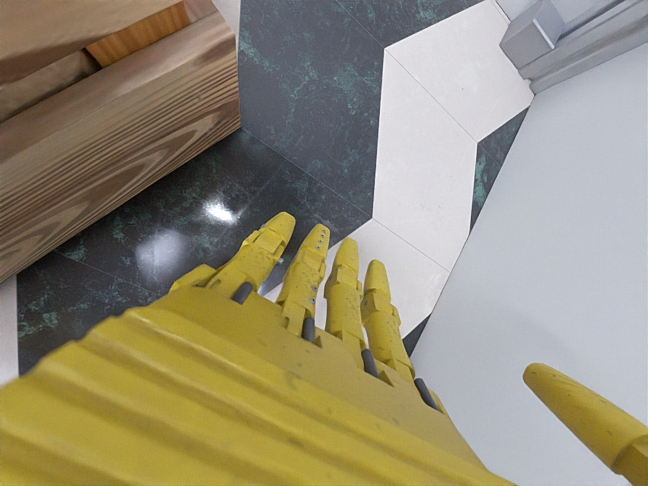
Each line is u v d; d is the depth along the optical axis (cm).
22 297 14.5
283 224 10.7
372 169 21.8
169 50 8.3
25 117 7.2
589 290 15.3
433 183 24.1
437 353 22.3
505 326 18.5
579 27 22.7
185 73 8.9
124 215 16.0
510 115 27.0
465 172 25.4
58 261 15.0
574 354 14.5
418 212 23.8
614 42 20.8
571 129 21.9
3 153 7.1
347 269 11.4
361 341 7.3
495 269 21.6
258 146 18.4
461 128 24.8
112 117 8.4
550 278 17.6
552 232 19.0
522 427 14.8
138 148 11.1
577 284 16.0
